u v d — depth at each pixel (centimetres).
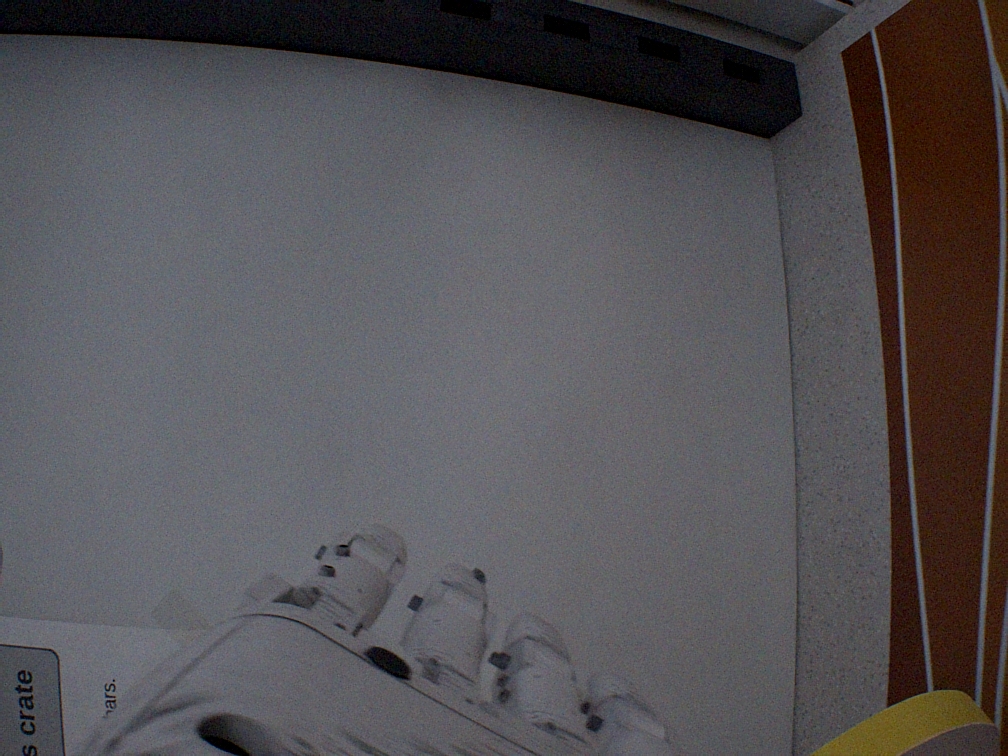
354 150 33.8
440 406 33.2
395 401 32.6
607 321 36.5
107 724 5.1
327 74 33.9
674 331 37.6
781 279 40.3
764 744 35.8
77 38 30.2
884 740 20.6
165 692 5.4
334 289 32.5
